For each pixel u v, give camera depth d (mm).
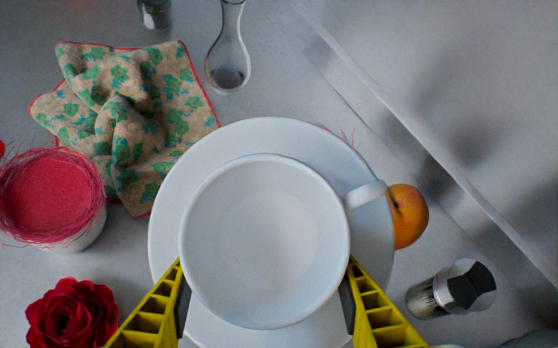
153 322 151
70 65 546
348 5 545
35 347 419
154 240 216
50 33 601
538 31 381
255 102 612
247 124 222
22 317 461
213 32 647
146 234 516
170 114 578
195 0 665
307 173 170
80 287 447
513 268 549
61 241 411
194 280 166
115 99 519
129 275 495
